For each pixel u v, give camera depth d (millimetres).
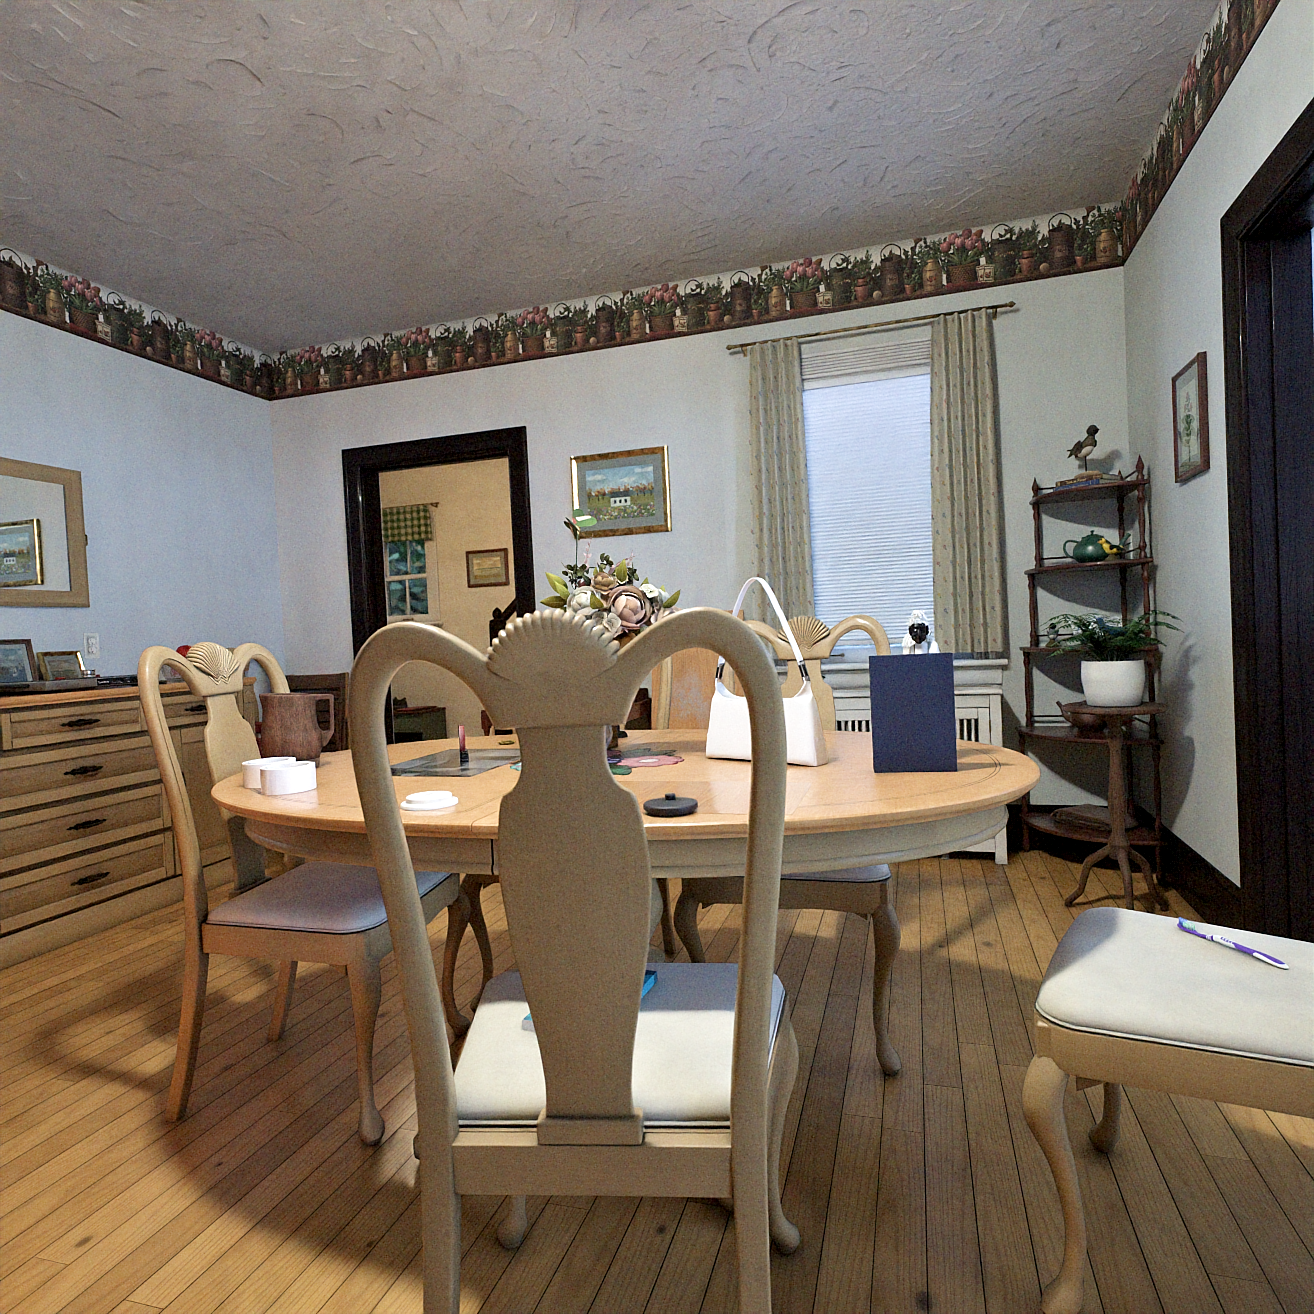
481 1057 1107
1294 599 2236
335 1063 2071
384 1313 1292
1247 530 2276
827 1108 1776
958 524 3645
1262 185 2083
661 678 2589
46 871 2982
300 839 1499
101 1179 1661
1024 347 3602
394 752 2139
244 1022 2326
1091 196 3427
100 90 2510
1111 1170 1541
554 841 937
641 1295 1302
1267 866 2287
